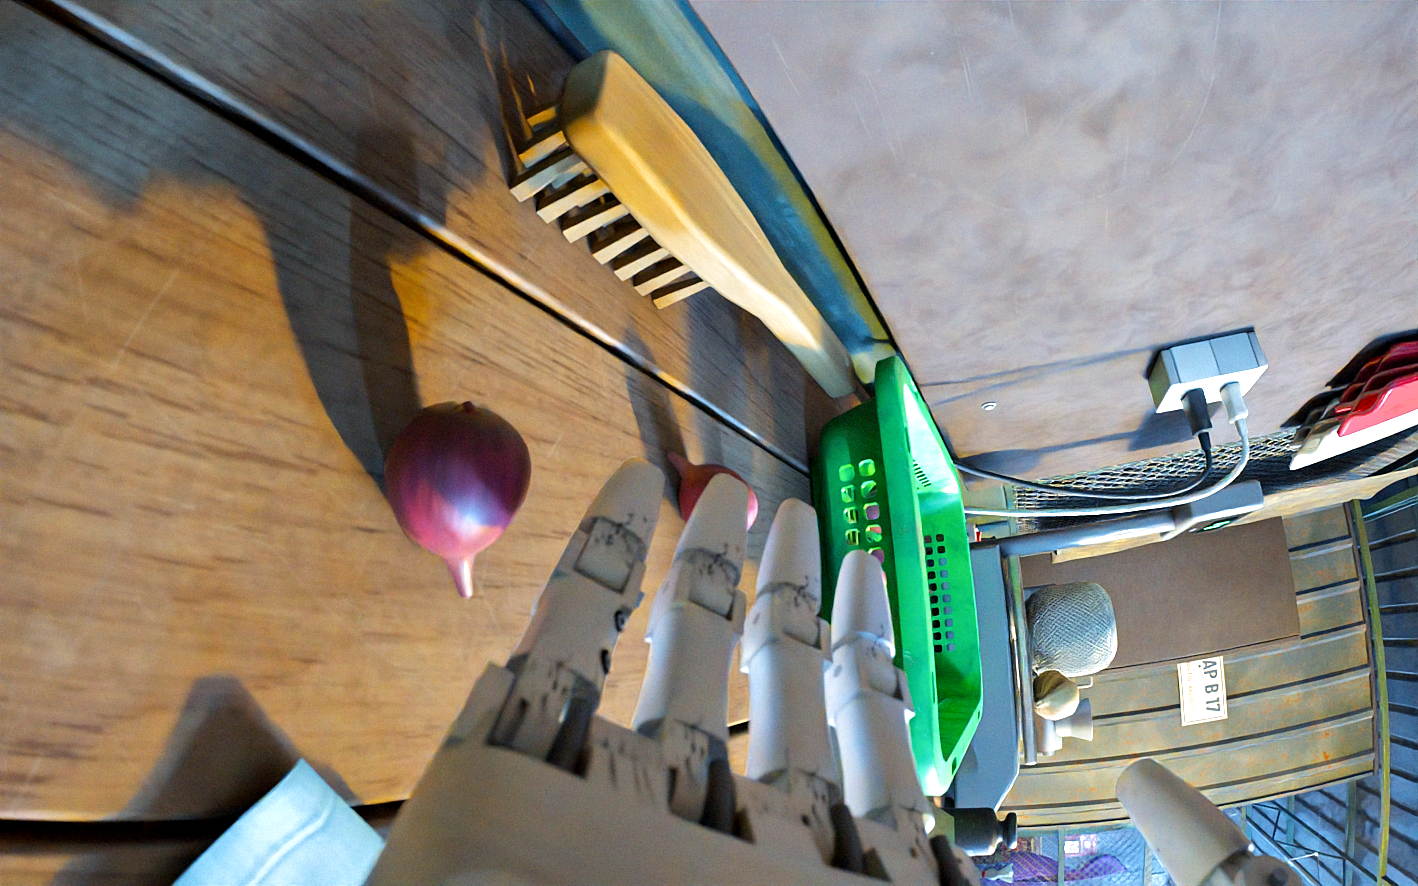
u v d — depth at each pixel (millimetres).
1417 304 302
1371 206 217
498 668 65
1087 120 216
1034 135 230
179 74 65
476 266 133
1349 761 1449
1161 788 75
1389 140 168
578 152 131
